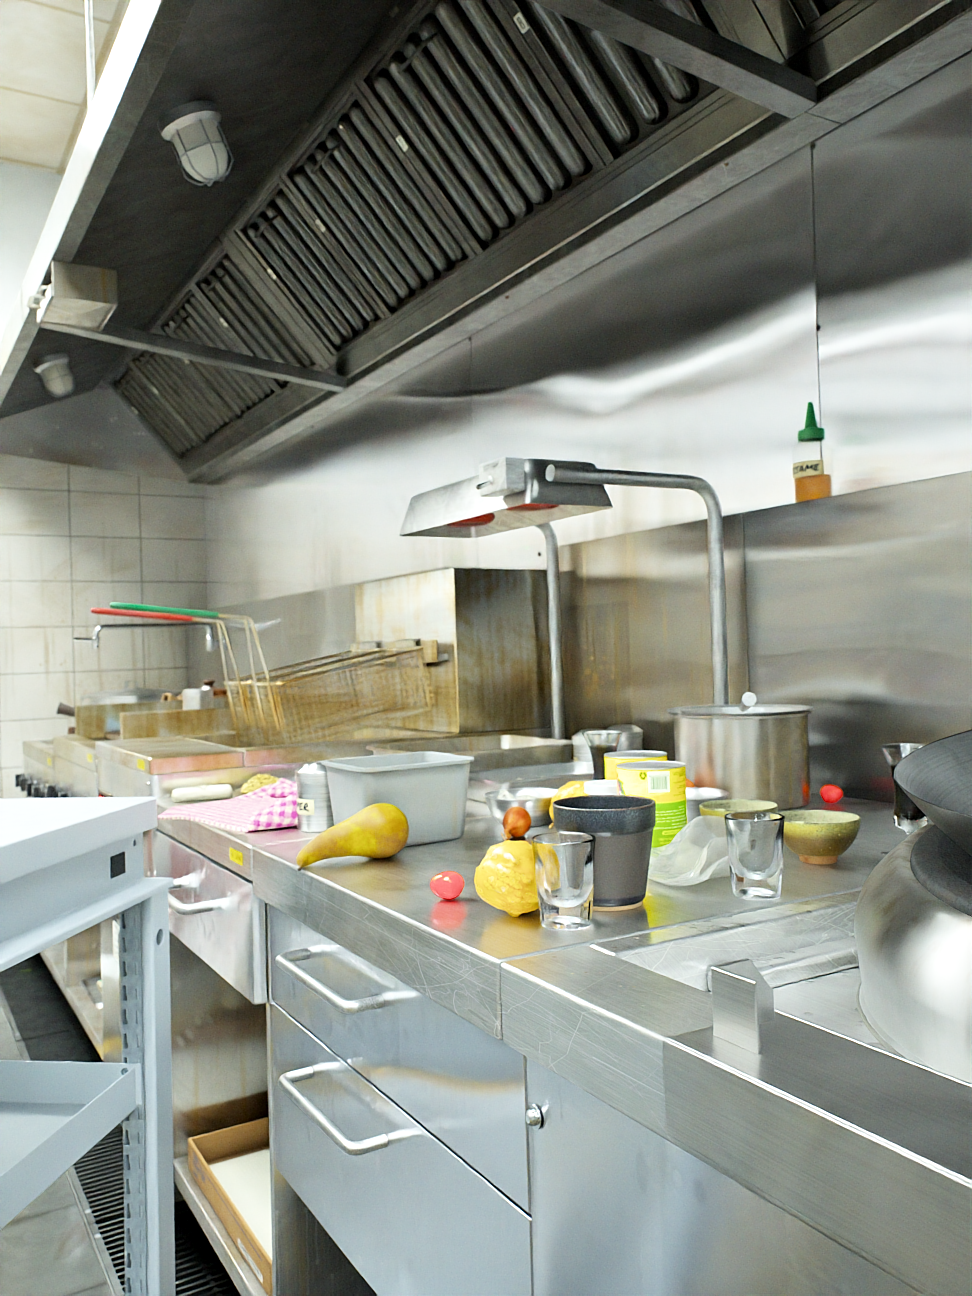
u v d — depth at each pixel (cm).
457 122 219.8
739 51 155.9
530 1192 80.5
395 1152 100.8
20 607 456.7
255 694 215.6
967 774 90.4
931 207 156.4
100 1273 181.3
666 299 207.9
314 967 118.7
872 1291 52.7
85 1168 218.5
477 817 148.2
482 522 190.1
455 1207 90.5
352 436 343.9
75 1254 187.3
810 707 154.1
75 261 276.1
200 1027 180.8
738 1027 60.6
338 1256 136.1
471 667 211.3
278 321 329.1
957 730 140.9
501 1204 84.0
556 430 241.7
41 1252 188.5
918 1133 49.6
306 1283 133.9
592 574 211.0
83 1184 212.6
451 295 260.4
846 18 153.8
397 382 314.0
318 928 111.7
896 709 149.2
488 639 213.5
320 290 300.6
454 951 85.4
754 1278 59.7
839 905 93.3
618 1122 70.4
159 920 136.2
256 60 198.7
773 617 169.0
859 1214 50.0
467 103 213.5
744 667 174.8
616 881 92.7
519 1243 81.7
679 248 204.3
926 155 157.1
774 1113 54.5
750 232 187.9
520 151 214.5
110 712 280.4
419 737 205.1
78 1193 208.4
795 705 158.9
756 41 165.0
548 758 185.8
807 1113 52.6
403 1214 99.4
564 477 159.6
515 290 241.9
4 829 116.8
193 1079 180.0
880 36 152.7
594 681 211.1
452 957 85.7
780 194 181.7
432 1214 94.2
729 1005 61.2
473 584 212.2
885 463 163.9
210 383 396.9
